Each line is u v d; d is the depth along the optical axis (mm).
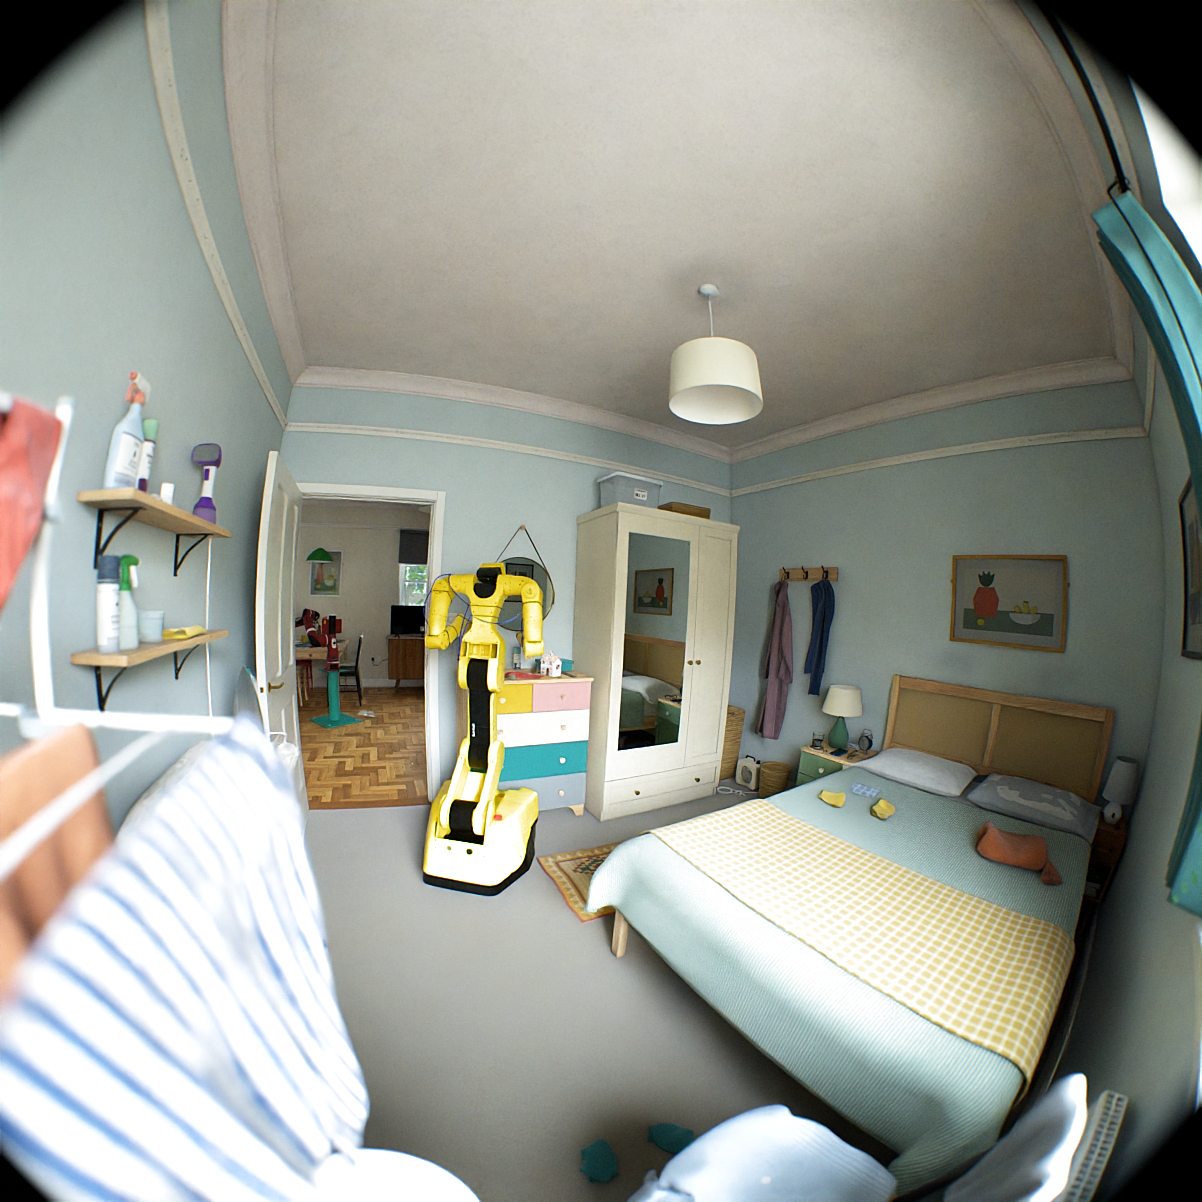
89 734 207
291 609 2214
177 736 1027
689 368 1439
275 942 198
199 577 1238
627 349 2136
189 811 155
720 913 1026
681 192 984
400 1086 758
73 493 469
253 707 1292
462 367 2357
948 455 1907
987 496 1721
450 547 2720
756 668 3452
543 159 867
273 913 206
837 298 1383
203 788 178
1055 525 1359
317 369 2138
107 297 365
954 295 1064
